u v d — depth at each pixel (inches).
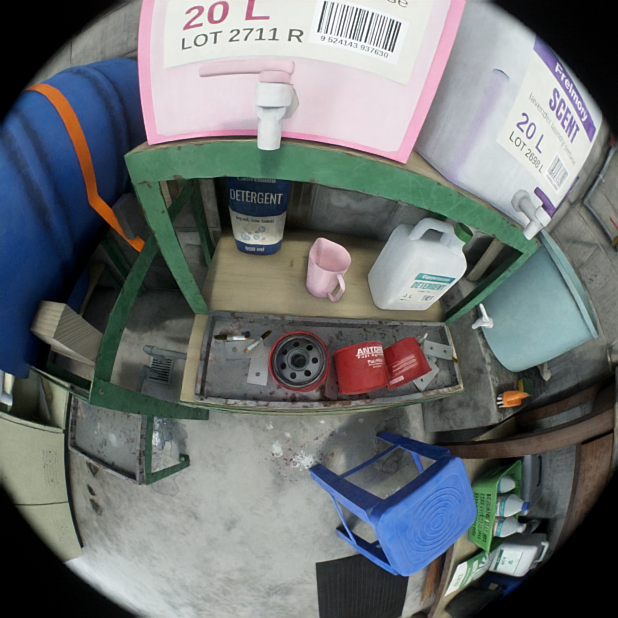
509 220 8.20
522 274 15.92
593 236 9.61
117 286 31.99
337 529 19.40
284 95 3.56
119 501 14.49
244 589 10.33
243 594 9.42
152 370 25.72
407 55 3.06
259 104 3.69
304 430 28.32
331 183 7.78
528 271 14.91
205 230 23.69
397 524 9.61
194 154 6.18
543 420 17.97
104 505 12.49
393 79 4.04
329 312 19.50
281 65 2.89
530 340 15.10
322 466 24.39
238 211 17.75
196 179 18.03
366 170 7.18
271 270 21.06
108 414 13.65
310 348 13.91
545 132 2.91
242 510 20.05
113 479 16.46
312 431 28.38
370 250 25.15
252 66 2.83
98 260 27.03
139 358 28.97
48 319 4.67
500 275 12.82
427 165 8.53
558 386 16.86
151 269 31.02
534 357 15.27
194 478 21.34
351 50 3.30
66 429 16.61
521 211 7.15
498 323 19.67
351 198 22.11
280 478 23.85
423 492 11.14
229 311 17.98
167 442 23.28
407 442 21.38
